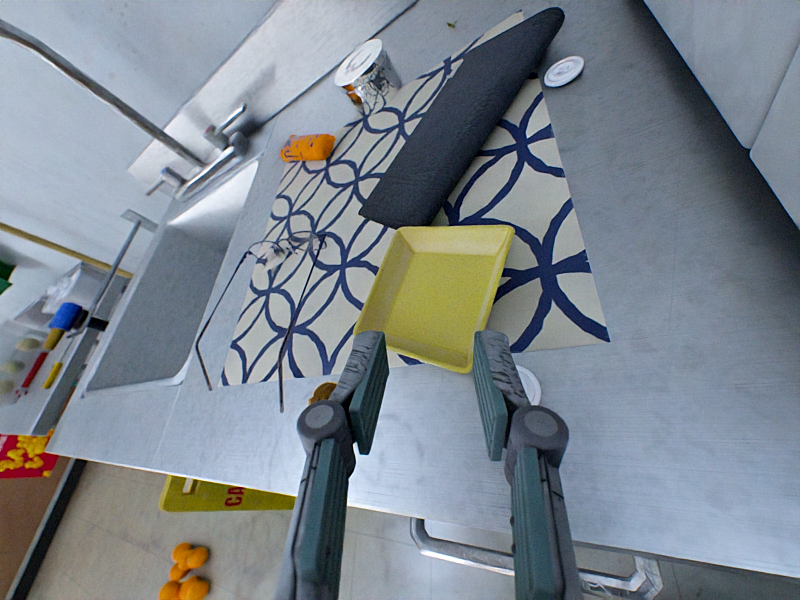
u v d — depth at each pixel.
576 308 0.148
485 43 0.262
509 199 0.196
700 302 0.124
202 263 0.748
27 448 2.362
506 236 0.167
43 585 2.195
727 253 0.126
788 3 0.090
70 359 1.026
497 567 0.200
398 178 0.249
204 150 0.638
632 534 0.109
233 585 1.292
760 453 0.100
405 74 0.347
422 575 0.927
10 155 0.704
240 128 0.589
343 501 0.088
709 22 0.128
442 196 0.206
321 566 0.062
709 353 0.117
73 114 0.607
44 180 0.769
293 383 0.240
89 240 0.999
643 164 0.159
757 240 0.122
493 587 0.824
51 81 0.552
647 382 0.123
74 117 0.613
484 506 0.137
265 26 0.443
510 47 0.225
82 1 0.448
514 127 0.219
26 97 0.580
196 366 0.340
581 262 0.156
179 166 0.678
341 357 0.222
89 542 2.085
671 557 0.102
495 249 0.176
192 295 0.714
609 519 0.113
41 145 0.676
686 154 0.150
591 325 0.142
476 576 0.854
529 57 0.210
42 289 1.357
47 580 2.193
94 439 0.416
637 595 0.163
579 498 0.120
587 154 0.179
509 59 0.217
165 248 0.684
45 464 2.422
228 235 0.718
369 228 0.265
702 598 0.634
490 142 0.226
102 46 0.499
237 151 0.552
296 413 0.225
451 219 0.217
